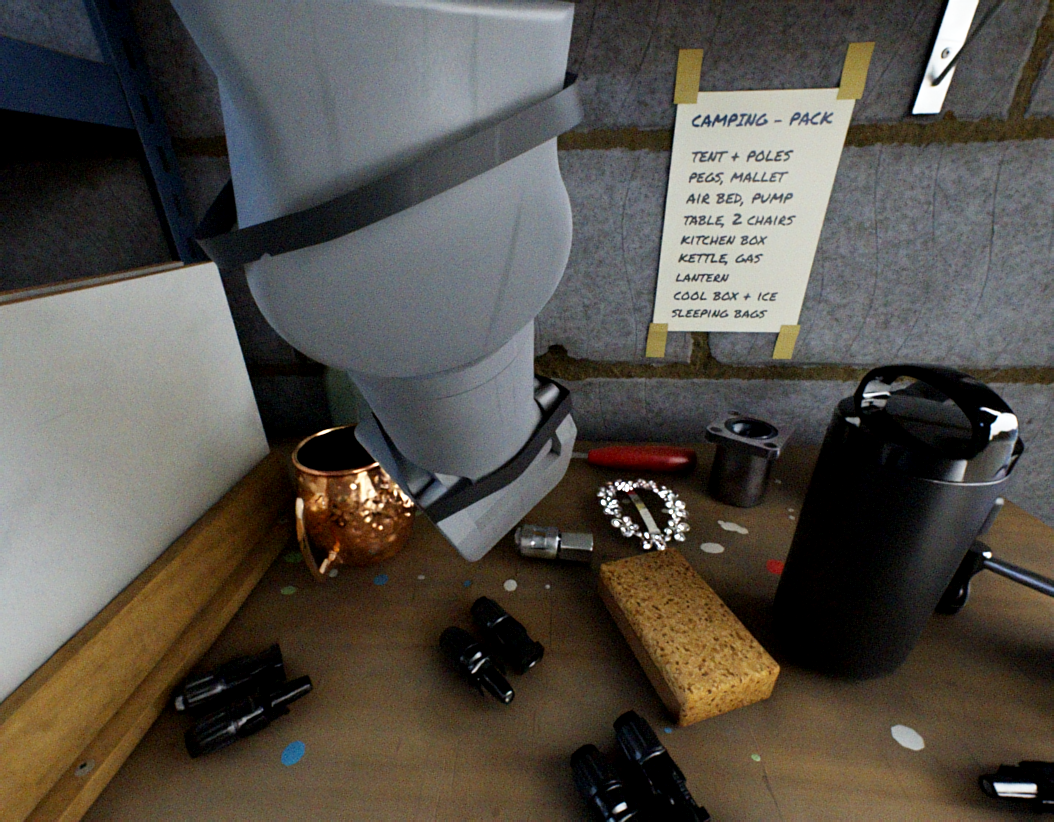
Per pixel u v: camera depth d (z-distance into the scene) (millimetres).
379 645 318
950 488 213
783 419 555
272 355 553
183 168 466
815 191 444
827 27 392
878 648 262
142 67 420
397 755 255
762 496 451
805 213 453
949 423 231
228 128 90
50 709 231
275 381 568
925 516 222
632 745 242
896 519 228
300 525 323
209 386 353
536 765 250
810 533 269
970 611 338
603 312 510
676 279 487
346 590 362
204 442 349
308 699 284
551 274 104
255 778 246
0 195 488
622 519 436
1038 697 283
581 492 475
